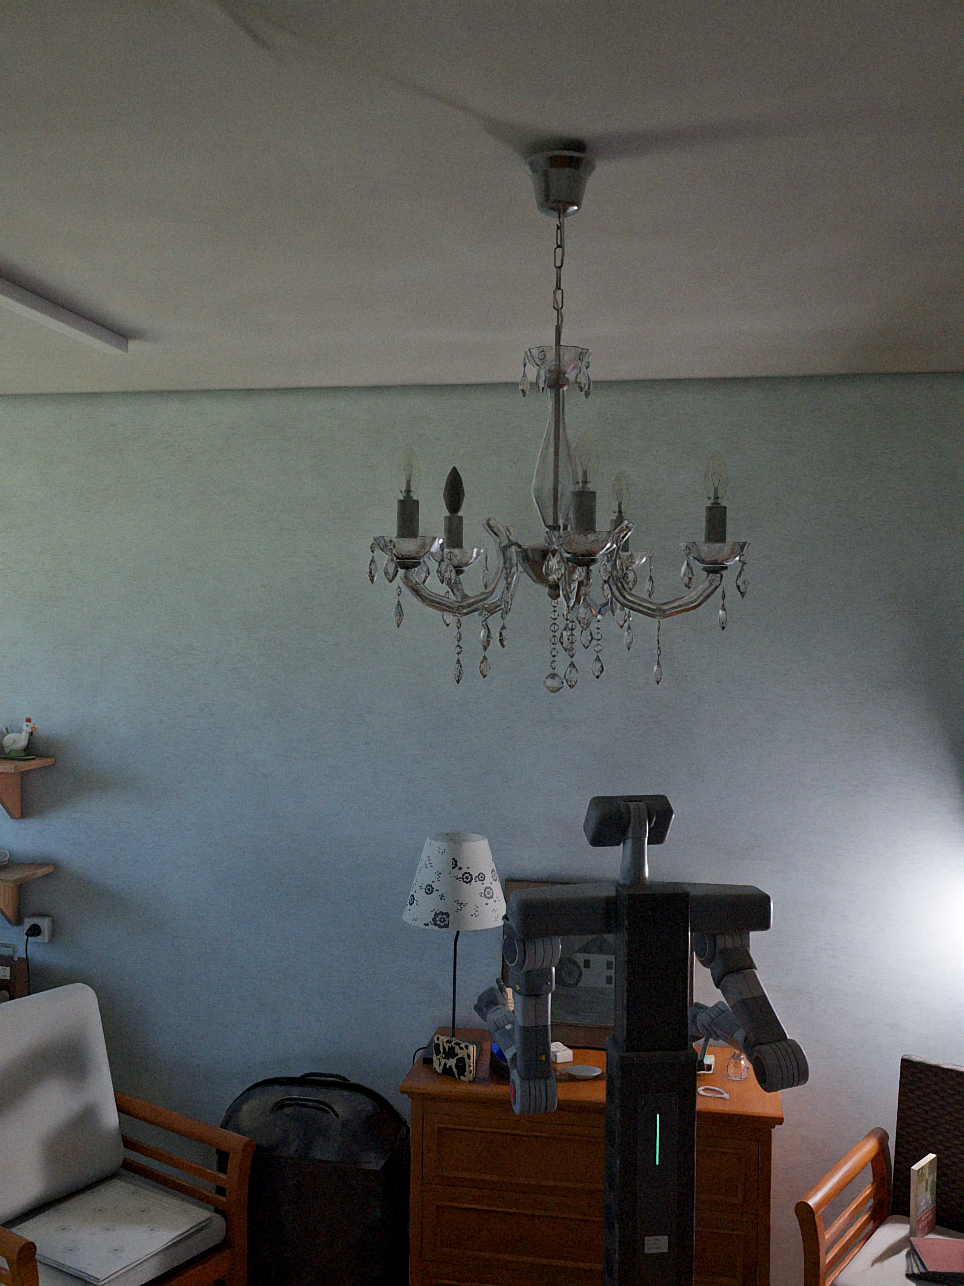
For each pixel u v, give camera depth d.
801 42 1.385
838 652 3.254
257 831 3.551
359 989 3.503
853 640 3.247
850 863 3.256
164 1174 3.166
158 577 3.595
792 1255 3.297
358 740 3.493
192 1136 3.101
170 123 1.633
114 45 1.411
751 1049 2.526
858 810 3.250
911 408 3.213
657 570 3.336
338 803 3.506
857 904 3.254
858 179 1.810
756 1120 2.870
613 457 3.353
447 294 2.479
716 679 3.312
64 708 3.654
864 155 1.717
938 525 3.205
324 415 3.498
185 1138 3.604
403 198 1.914
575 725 3.382
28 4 1.318
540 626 3.396
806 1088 3.284
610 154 1.724
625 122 1.613
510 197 1.904
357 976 3.503
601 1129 2.959
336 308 2.601
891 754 3.234
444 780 3.450
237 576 3.552
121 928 3.631
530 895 2.499
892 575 3.227
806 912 3.278
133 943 3.625
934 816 3.216
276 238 2.124
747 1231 2.901
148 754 3.608
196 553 3.573
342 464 3.491
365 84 1.507
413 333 2.821
